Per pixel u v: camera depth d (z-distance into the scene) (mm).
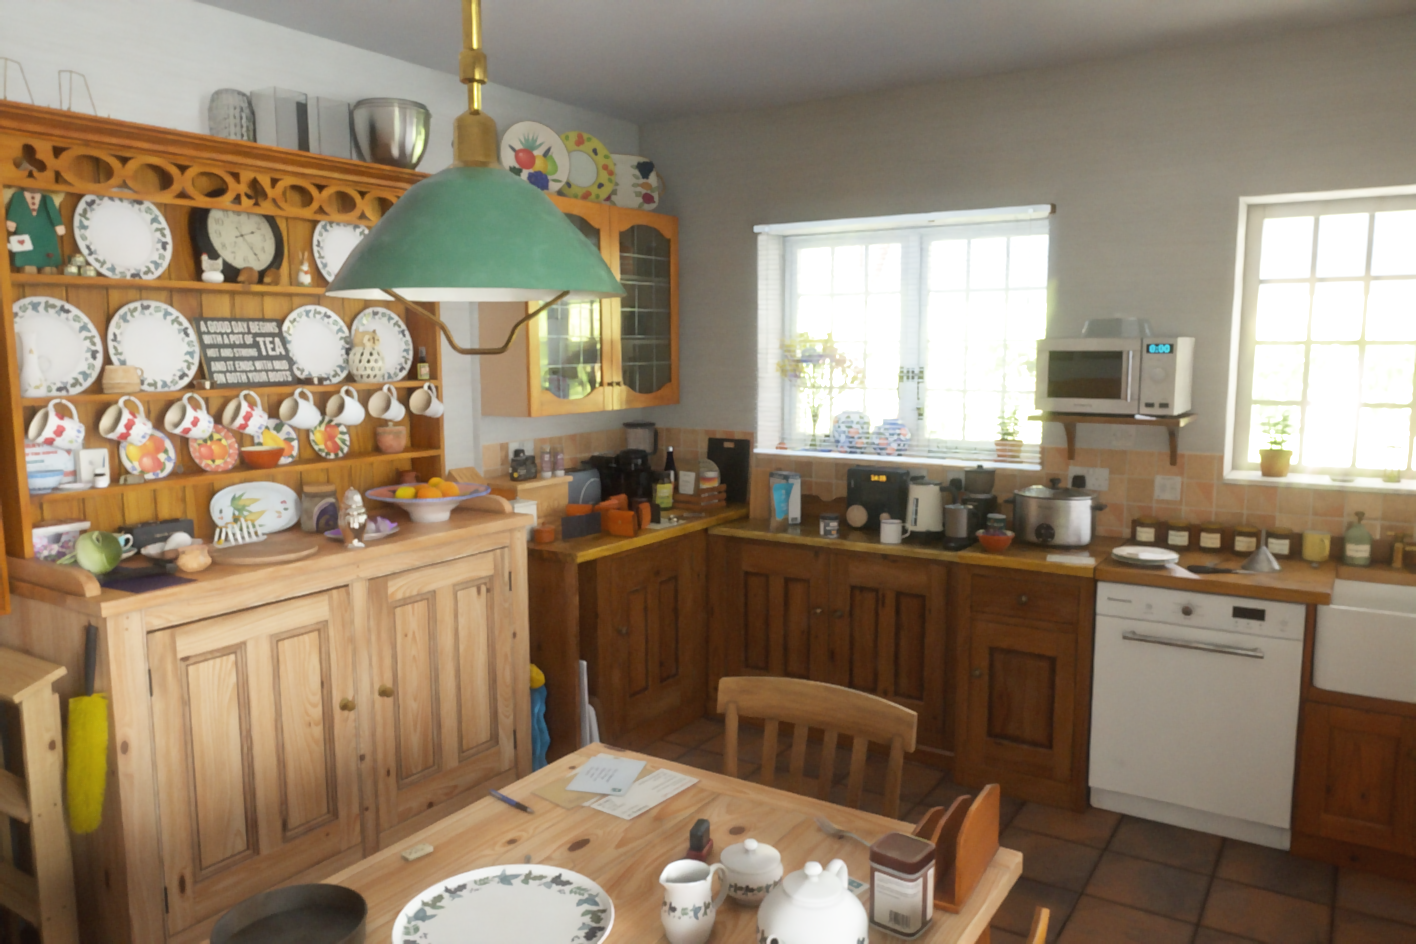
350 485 3663
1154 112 3703
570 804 1893
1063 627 3500
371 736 3131
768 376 4778
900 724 2011
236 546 2981
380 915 1532
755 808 1878
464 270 1059
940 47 3624
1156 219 3738
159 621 2555
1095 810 3563
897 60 3792
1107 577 3384
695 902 1437
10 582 2651
